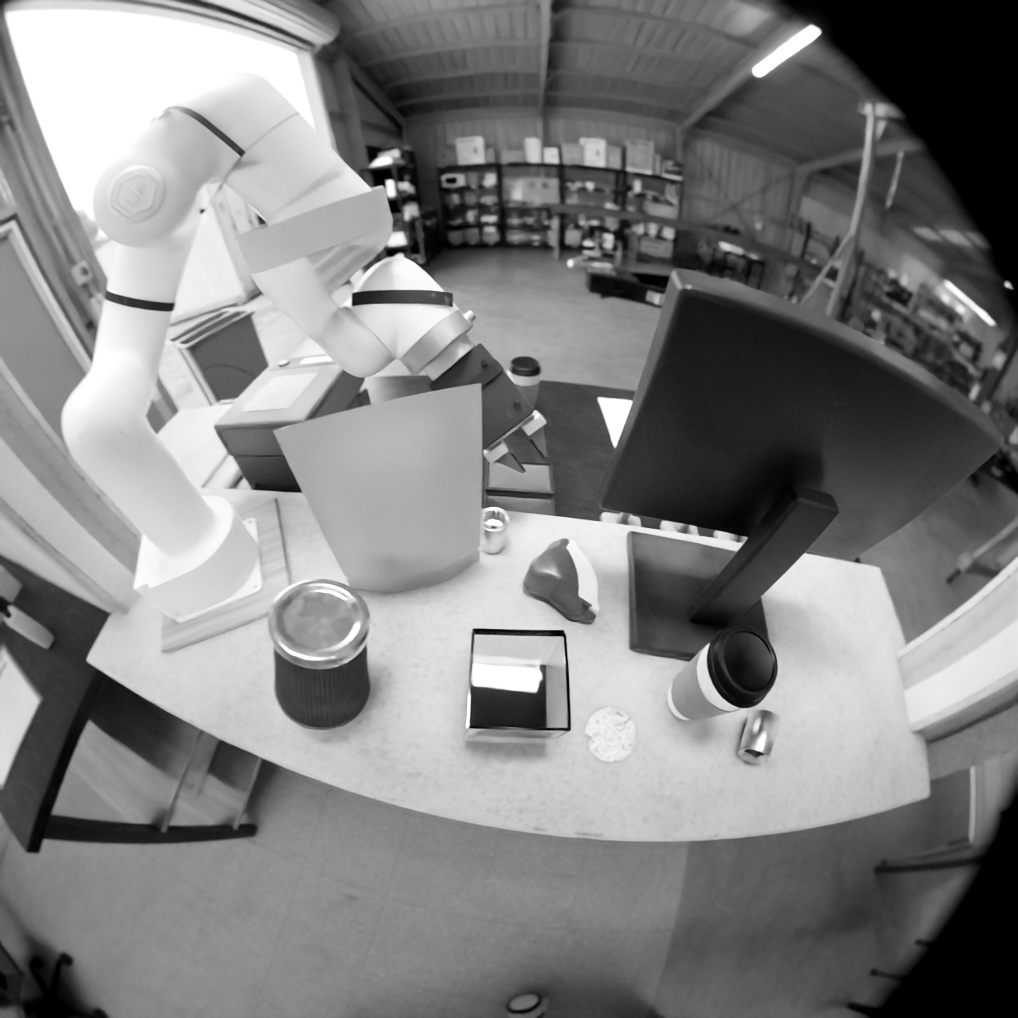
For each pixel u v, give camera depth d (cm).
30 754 42.1
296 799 110.8
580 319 308.9
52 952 60.4
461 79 305.5
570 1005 51.4
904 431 8.2
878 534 15.0
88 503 37.6
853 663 21.6
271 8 89.2
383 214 21.8
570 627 34.3
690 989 40.8
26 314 108.0
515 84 301.8
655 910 64.8
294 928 81.4
